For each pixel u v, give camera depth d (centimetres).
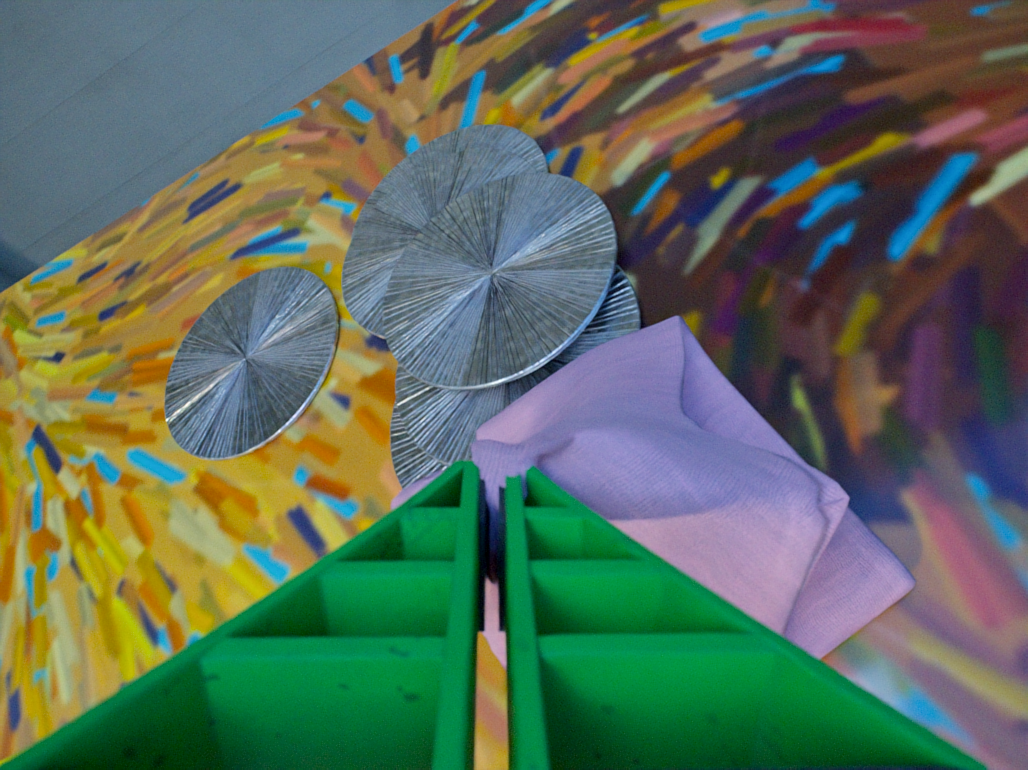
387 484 27.4
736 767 7.3
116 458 34.7
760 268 24.7
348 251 32.8
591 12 34.3
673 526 12.0
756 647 6.8
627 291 25.6
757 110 27.7
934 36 25.9
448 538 9.6
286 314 33.5
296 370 31.6
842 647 19.0
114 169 117.9
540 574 8.1
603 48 32.9
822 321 23.0
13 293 46.0
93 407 37.2
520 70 34.6
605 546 9.1
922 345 21.4
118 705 5.9
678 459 12.0
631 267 27.0
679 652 6.8
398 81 38.5
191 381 34.3
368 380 30.1
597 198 27.2
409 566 8.2
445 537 9.6
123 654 29.2
